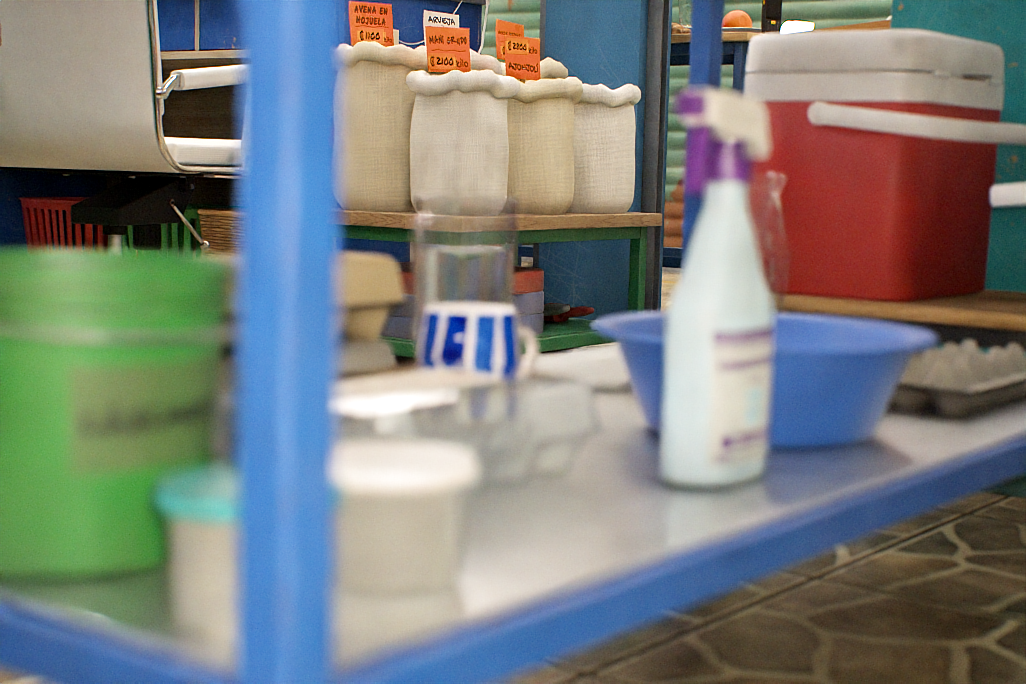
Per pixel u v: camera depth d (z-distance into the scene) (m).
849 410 1.247
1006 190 1.834
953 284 2.050
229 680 0.682
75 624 0.756
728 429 1.083
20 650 0.765
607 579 0.864
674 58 4.679
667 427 1.095
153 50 2.985
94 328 0.797
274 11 0.627
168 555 0.849
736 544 0.956
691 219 1.966
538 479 1.106
